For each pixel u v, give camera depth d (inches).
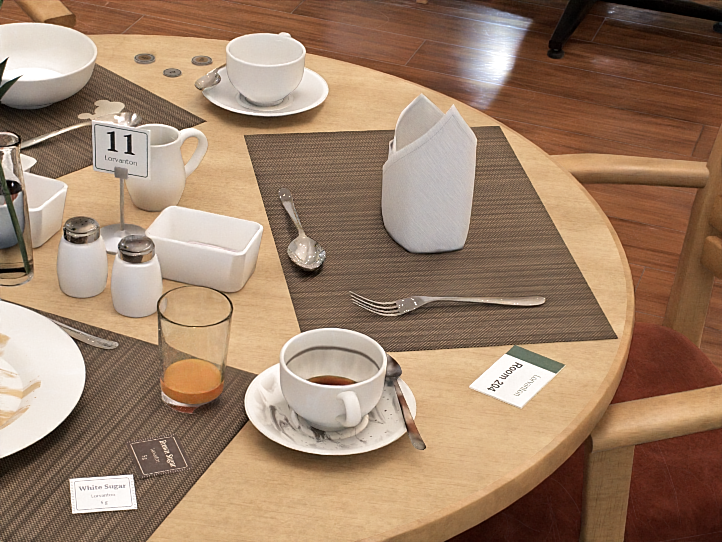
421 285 69.81
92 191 74.84
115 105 81.75
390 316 67.70
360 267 70.72
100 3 162.99
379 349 61.00
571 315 68.55
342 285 69.49
